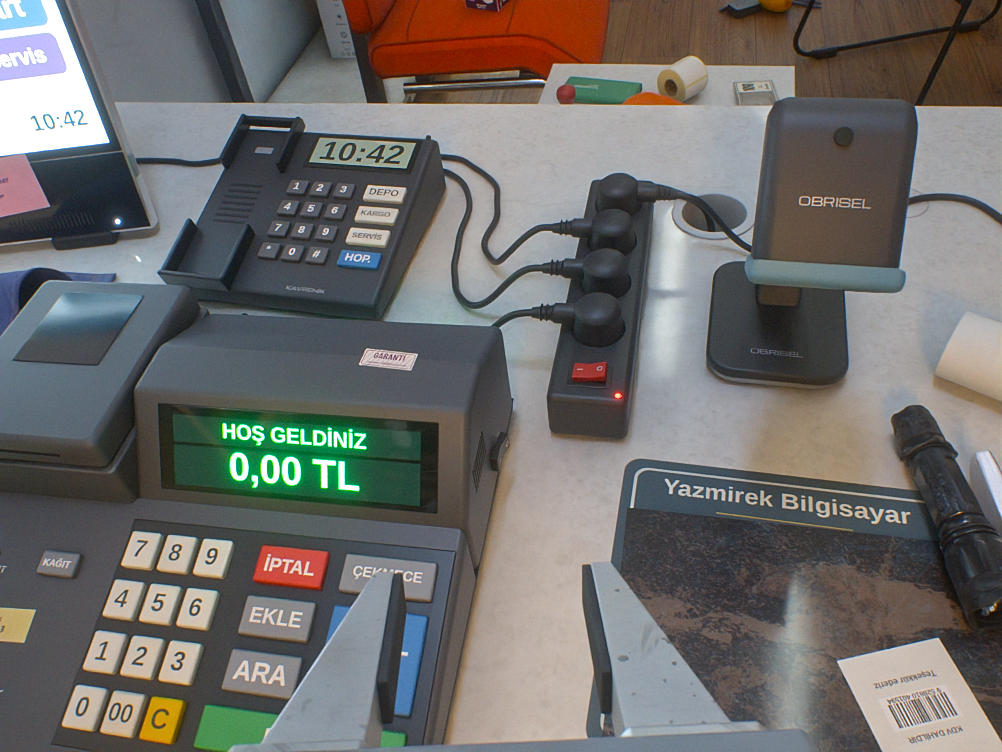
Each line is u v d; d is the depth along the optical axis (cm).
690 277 66.0
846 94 216.7
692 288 65.1
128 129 92.7
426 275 69.7
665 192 64.4
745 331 59.1
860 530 49.2
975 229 66.1
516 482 54.3
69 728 42.7
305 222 70.1
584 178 76.8
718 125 80.3
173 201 81.7
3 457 47.9
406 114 88.3
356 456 45.6
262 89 230.1
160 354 49.6
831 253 38.4
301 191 71.5
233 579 45.5
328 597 44.2
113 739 42.1
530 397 59.2
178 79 192.3
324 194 70.9
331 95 226.2
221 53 201.8
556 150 80.4
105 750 41.8
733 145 77.7
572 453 55.4
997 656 43.2
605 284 58.4
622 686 14.3
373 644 15.7
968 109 77.5
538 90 235.6
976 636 44.0
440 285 68.7
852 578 47.0
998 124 75.4
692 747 10.8
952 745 40.4
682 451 54.6
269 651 43.2
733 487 52.2
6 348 51.6
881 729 41.2
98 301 53.7
